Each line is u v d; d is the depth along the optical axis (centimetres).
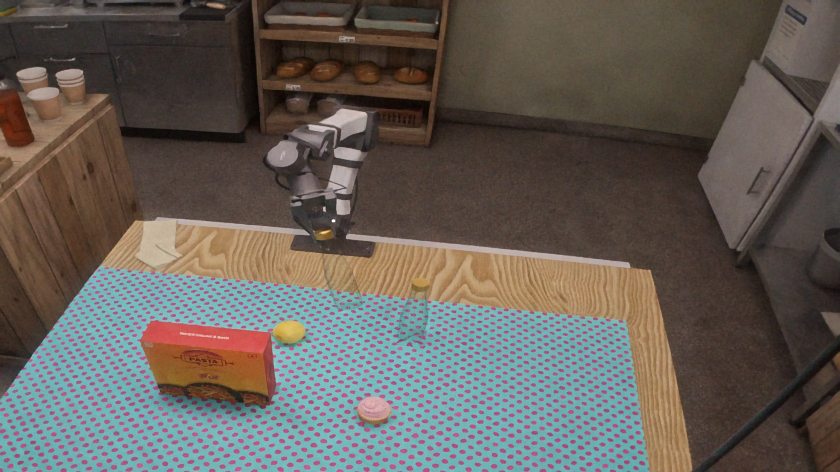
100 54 310.2
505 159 342.3
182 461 121.3
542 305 155.2
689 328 242.6
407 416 129.7
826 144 218.5
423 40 298.5
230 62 303.9
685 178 332.0
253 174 328.0
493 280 162.3
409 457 122.1
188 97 324.9
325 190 126.5
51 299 200.7
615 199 313.4
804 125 215.0
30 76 196.1
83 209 208.3
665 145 361.2
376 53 347.4
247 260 168.2
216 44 296.6
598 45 319.8
